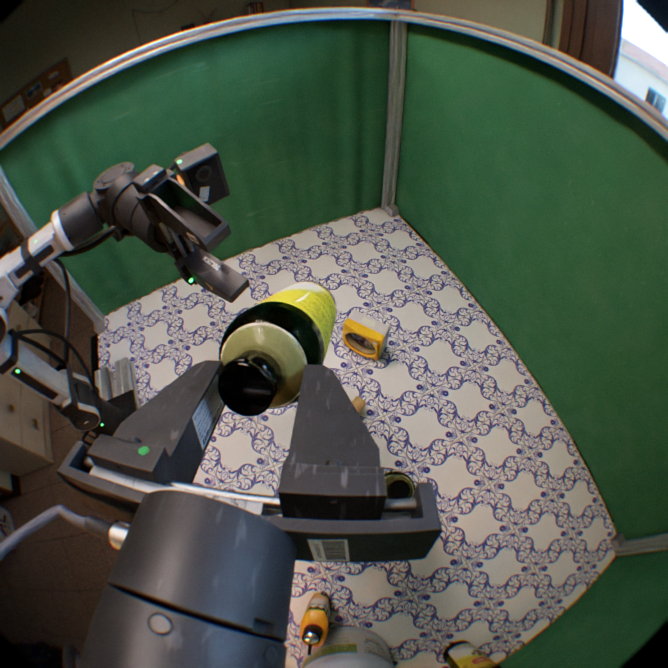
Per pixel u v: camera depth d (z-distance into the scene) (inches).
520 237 21.61
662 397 11.94
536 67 11.94
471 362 26.86
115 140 18.80
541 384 24.90
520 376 25.76
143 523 2.73
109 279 28.73
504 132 17.92
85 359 61.15
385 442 23.70
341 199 35.41
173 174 9.18
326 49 20.12
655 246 10.45
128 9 40.23
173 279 33.37
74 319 67.85
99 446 3.93
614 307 15.09
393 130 28.55
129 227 11.36
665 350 11.35
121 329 30.52
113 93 15.53
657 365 12.19
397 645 14.49
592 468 19.70
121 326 30.74
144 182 8.58
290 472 3.93
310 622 12.94
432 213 31.63
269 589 2.56
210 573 2.32
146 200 8.88
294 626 15.91
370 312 30.14
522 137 16.72
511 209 21.26
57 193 18.81
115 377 27.43
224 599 2.14
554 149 14.74
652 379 12.76
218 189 13.31
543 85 12.44
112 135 18.30
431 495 3.77
